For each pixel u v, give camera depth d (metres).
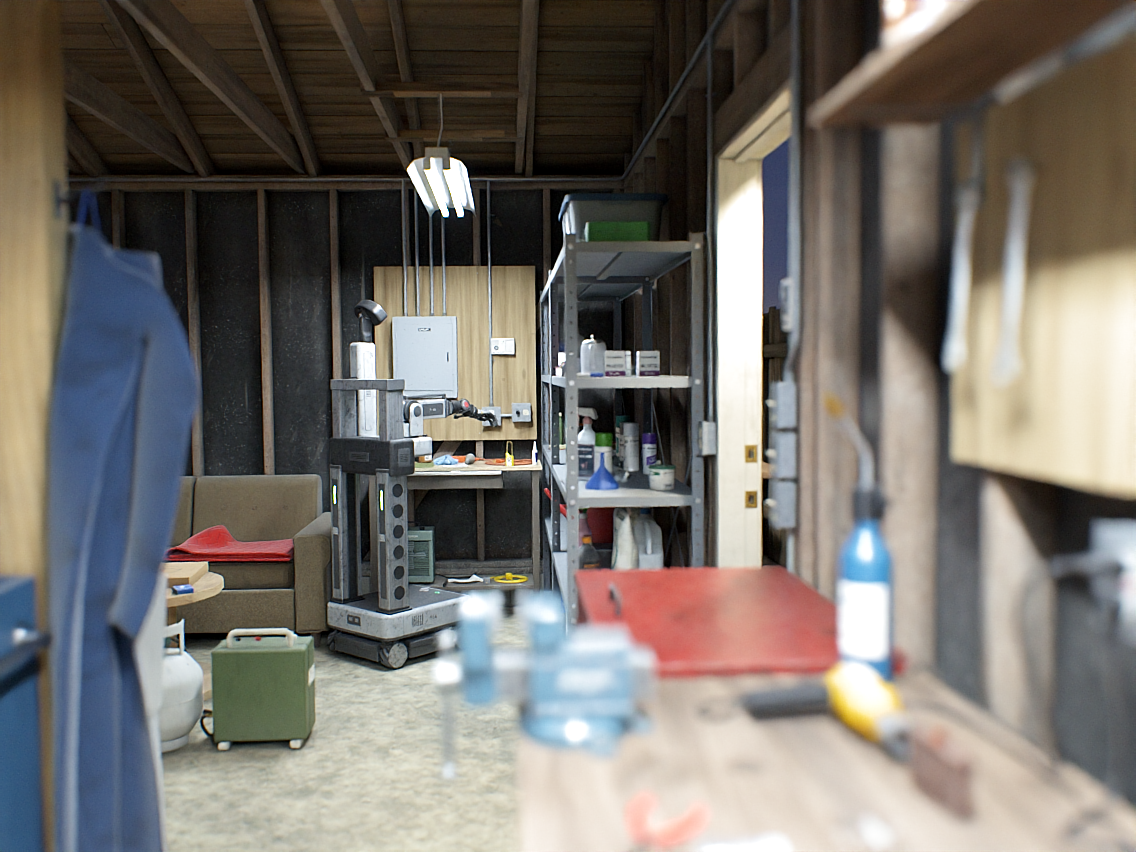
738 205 3.280
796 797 1.139
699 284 3.401
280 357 5.938
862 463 2.241
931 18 1.091
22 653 1.744
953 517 1.789
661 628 1.868
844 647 1.506
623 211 3.945
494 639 5.250
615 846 1.026
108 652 2.016
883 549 1.487
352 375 5.007
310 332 5.939
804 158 2.355
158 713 3.671
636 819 1.064
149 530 1.950
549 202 5.879
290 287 5.920
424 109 5.412
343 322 5.944
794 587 2.206
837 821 1.078
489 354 5.871
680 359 4.270
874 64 1.261
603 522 4.862
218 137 5.620
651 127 4.608
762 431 7.384
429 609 4.865
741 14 3.002
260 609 5.078
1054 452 1.253
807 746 1.292
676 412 4.281
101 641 2.007
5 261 1.922
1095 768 1.360
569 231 4.073
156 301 1.937
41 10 1.914
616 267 4.044
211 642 5.246
